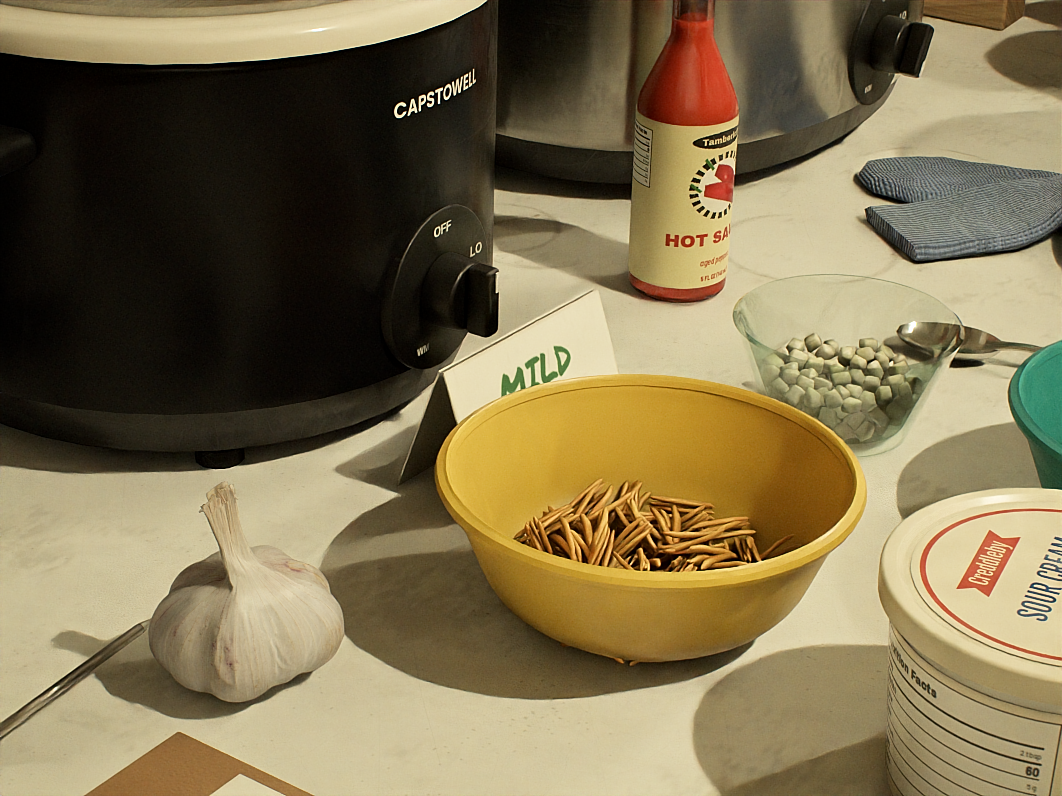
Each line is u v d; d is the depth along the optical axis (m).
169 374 0.846
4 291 0.844
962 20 1.439
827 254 1.098
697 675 0.767
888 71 1.188
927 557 0.691
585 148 1.123
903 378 0.935
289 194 0.826
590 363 0.908
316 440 0.912
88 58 0.786
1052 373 0.874
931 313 1.039
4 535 0.838
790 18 1.120
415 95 0.844
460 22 0.857
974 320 1.033
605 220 1.129
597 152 1.129
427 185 0.867
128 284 0.829
